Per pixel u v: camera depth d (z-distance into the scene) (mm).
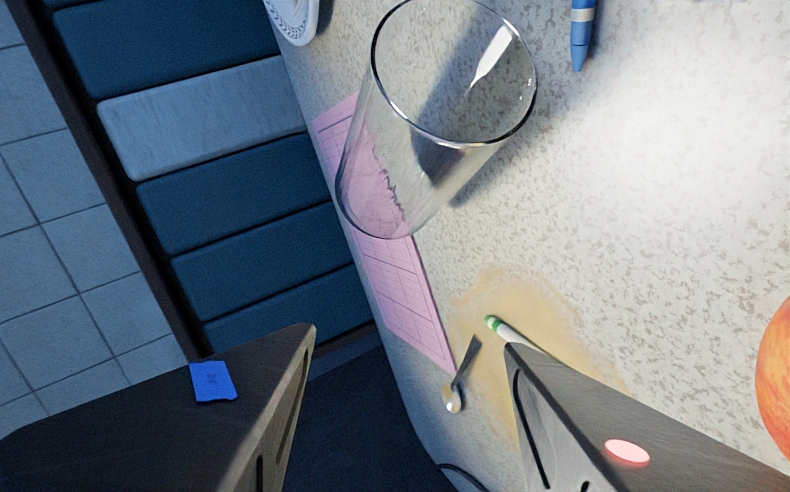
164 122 862
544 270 247
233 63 894
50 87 781
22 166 865
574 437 64
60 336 935
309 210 996
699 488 53
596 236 203
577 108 185
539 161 217
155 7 824
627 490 52
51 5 780
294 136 958
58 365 942
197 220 914
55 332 930
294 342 88
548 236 233
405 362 586
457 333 392
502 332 301
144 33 825
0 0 815
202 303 947
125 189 901
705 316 170
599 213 197
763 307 150
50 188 888
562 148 201
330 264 1031
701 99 142
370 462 1309
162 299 906
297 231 990
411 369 573
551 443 72
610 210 191
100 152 829
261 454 58
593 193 195
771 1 117
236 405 62
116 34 810
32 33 759
